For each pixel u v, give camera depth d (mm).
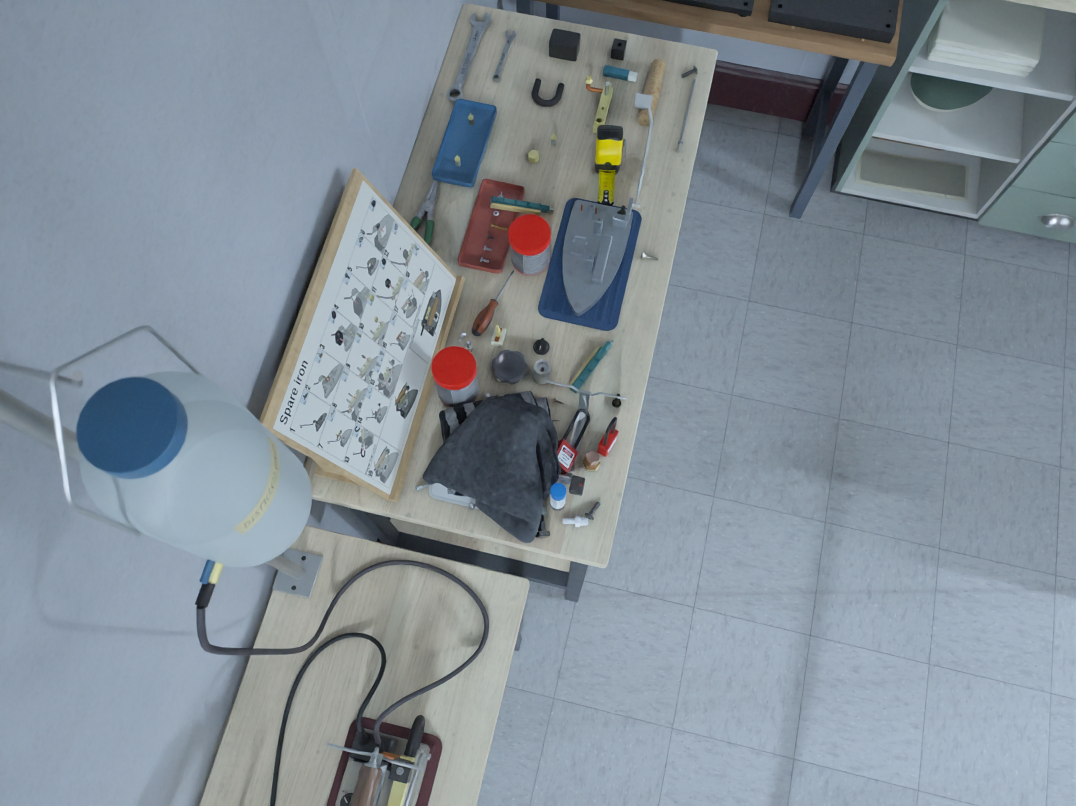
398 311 1445
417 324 1495
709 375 2467
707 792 2101
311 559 1432
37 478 796
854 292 2554
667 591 2263
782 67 2589
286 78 1109
